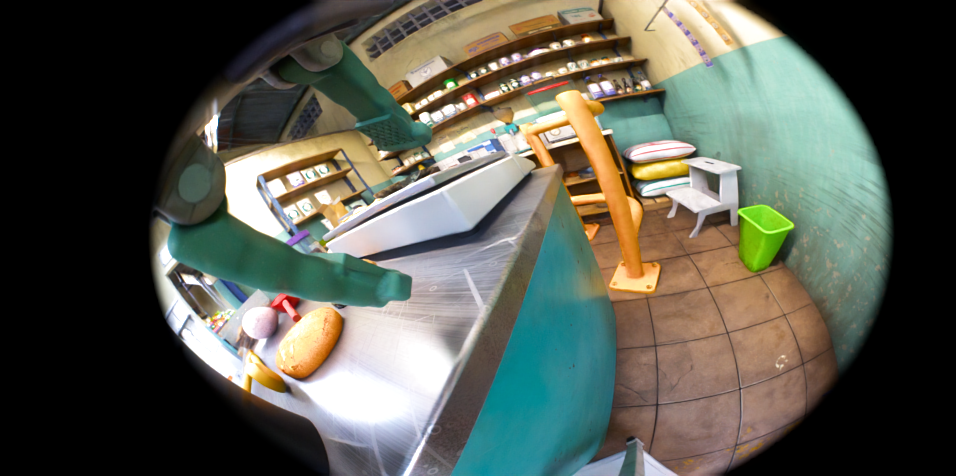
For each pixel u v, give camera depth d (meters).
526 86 1.284
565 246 0.309
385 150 0.106
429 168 0.248
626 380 0.530
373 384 0.061
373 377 0.066
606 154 0.607
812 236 0.344
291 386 0.054
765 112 0.347
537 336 0.154
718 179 1.079
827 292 0.221
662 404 0.371
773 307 0.443
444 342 0.081
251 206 0.904
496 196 0.228
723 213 1.117
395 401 0.051
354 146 1.999
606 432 0.320
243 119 0.936
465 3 0.702
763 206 0.596
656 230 1.296
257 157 0.892
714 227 1.053
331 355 0.087
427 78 1.310
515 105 1.628
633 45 0.841
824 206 0.249
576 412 0.175
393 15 0.697
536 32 0.881
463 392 0.060
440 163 2.199
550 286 0.210
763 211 0.606
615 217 0.763
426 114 1.616
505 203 0.267
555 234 0.279
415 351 0.079
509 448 0.065
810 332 0.215
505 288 0.114
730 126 0.657
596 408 0.262
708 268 0.826
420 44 1.146
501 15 0.845
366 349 0.088
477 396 0.064
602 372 0.355
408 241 0.204
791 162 0.363
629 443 0.233
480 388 0.068
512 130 1.407
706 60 0.357
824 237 0.270
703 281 0.779
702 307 0.665
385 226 0.197
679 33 0.346
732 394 0.257
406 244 0.209
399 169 2.124
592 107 0.562
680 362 0.499
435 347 0.079
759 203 0.707
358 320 0.122
